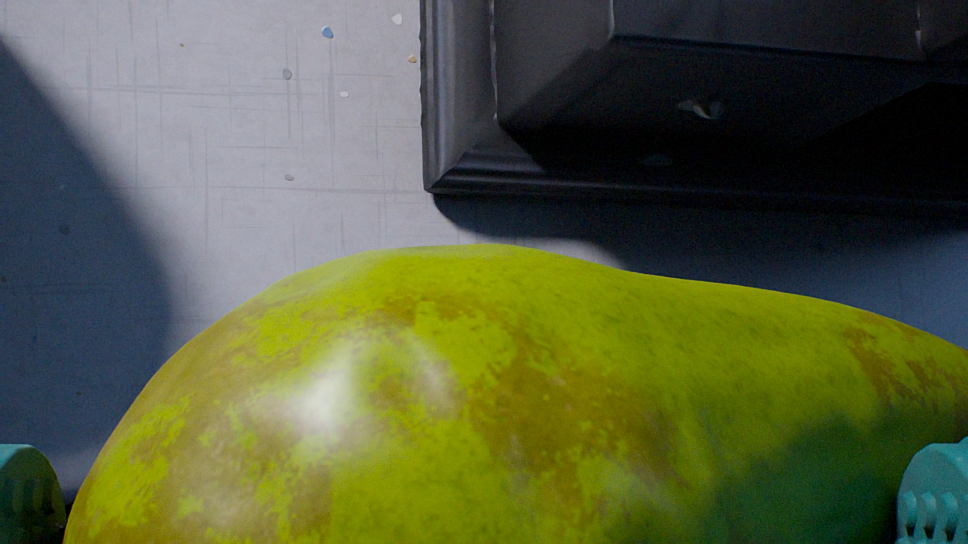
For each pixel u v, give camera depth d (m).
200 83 0.447
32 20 0.434
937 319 0.517
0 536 0.098
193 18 0.449
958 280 0.523
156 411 0.099
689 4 0.371
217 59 0.450
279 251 0.446
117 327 0.428
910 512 0.111
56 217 0.427
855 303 0.508
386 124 0.464
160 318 0.432
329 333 0.096
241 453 0.092
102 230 0.431
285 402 0.092
